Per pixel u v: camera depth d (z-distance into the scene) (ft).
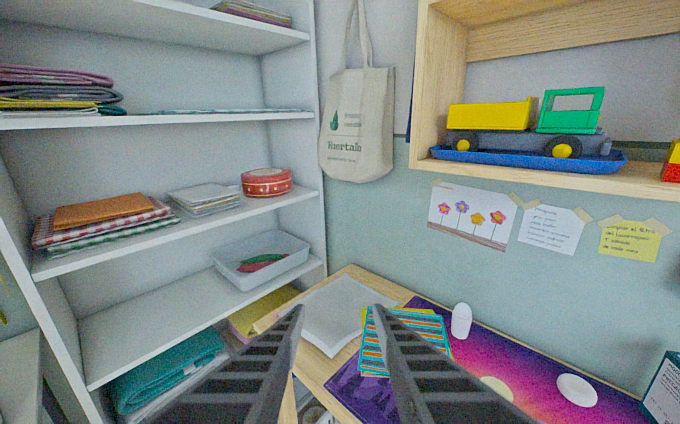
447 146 1.982
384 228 3.000
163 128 2.931
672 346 1.644
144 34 2.480
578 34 1.538
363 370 2.003
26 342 2.389
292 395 2.853
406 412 0.287
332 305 2.739
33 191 2.336
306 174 3.483
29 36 2.143
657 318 1.657
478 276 2.386
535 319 2.151
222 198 2.745
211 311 2.799
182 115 2.121
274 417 0.298
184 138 3.100
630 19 1.395
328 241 3.782
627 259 1.681
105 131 2.593
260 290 3.114
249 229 3.983
